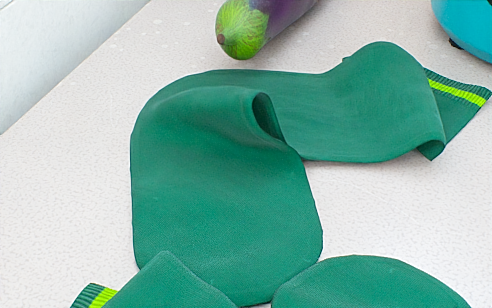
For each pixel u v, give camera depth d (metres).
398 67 0.449
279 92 0.460
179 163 0.406
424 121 0.404
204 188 0.385
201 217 0.369
